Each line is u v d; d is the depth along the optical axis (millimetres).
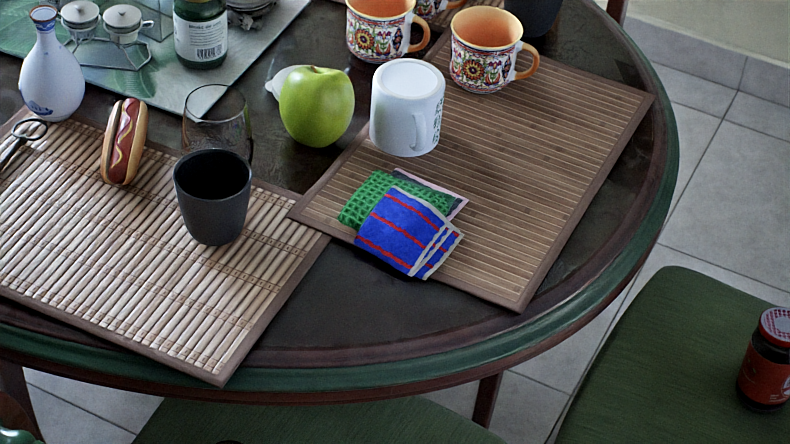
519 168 1752
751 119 3089
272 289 1581
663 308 2007
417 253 1615
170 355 1504
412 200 1650
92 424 2393
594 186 1735
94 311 1543
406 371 1539
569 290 1623
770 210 2876
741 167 2969
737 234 2818
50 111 1737
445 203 1679
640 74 1922
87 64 1848
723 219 2848
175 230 1641
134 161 1684
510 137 1794
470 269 1620
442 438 1818
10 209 1652
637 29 3187
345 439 1804
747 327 1984
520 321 1584
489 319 1579
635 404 1872
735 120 3083
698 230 2821
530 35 1944
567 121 1824
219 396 1527
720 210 2868
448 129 1799
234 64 1868
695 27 3121
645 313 2002
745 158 2991
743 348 1952
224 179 1638
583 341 2589
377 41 1855
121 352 1526
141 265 1597
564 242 1660
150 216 1656
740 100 3136
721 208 2872
